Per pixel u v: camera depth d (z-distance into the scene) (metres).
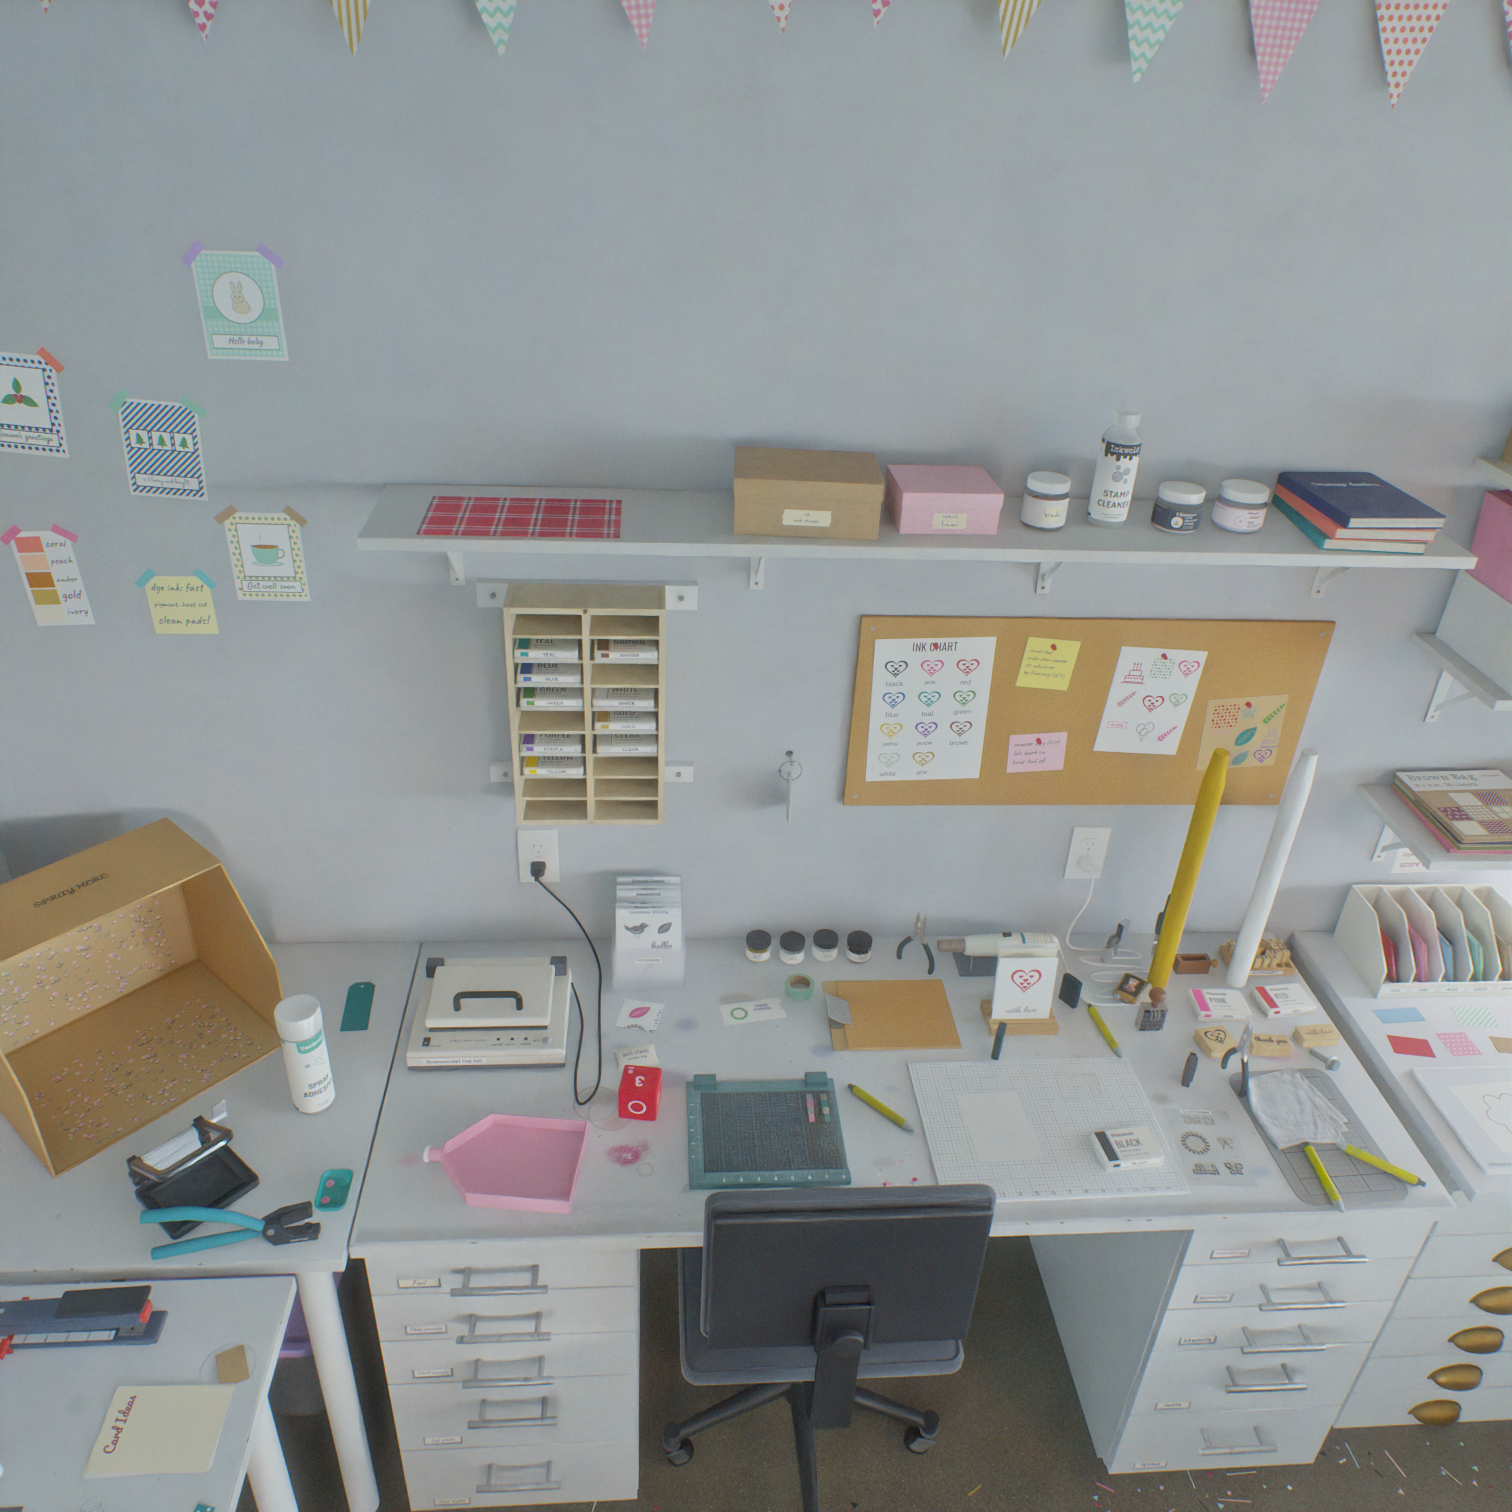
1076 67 1.579
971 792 2.140
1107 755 2.122
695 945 2.256
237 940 1.984
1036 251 1.692
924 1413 2.196
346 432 1.746
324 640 1.909
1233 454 1.868
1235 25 1.568
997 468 1.850
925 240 1.674
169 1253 1.638
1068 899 2.298
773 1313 1.707
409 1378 1.868
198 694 1.940
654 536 1.656
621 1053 1.994
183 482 1.763
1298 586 1.994
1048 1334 2.454
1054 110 1.603
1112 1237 2.147
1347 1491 2.216
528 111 1.556
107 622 1.866
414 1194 1.755
